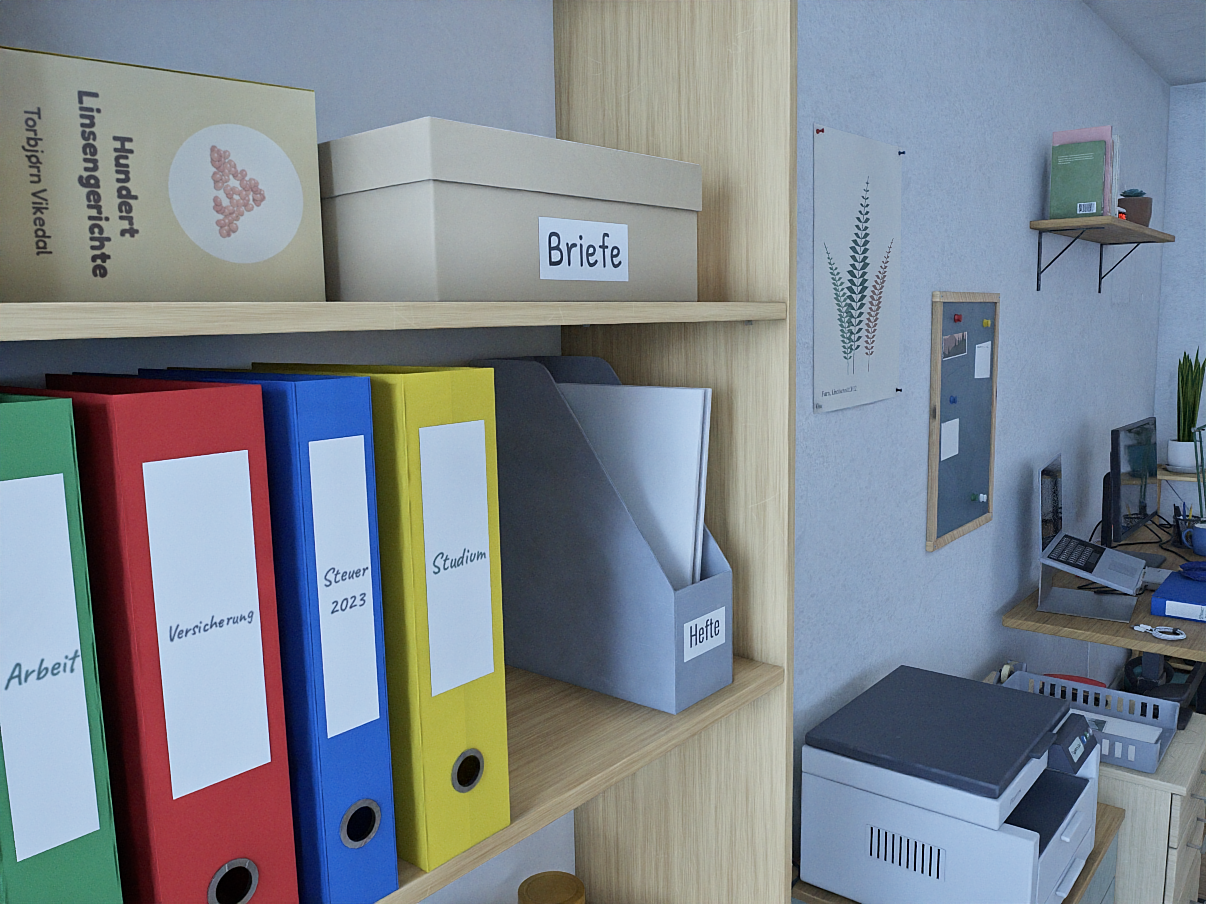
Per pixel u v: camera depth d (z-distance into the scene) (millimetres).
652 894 1115
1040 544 2408
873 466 1859
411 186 642
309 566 530
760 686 930
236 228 643
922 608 2115
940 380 2055
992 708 1657
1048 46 2546
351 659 556
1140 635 2270
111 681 484
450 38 945
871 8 1716
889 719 1622
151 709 467
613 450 947
